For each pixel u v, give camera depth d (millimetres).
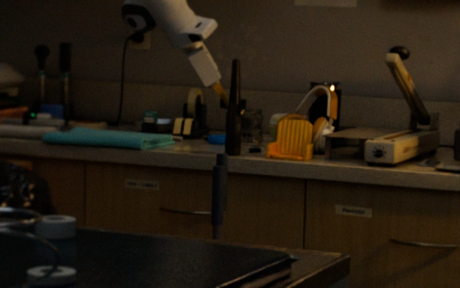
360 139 3419
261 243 3166
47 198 2371
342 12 3692
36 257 1654
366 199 3063
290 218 3134
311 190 3108
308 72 3744
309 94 3398
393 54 3090
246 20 3796
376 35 3663
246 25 3797
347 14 3687
